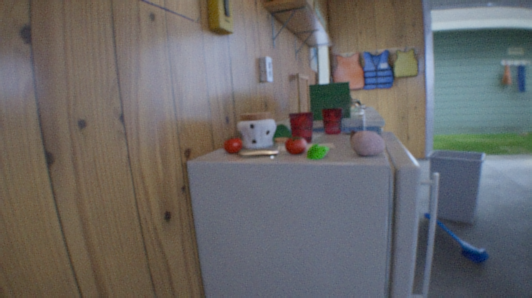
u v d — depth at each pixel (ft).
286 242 2.141
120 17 1.701
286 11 4.616
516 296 3.387
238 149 2.549
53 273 1.249
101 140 1.584
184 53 2.376
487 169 9.910
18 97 1.124
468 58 17.164
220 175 2.252
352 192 1.884
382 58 12.360
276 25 4.991
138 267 1.823
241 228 2.271
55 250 1.275
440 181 6.327
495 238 5.178
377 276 1.922
